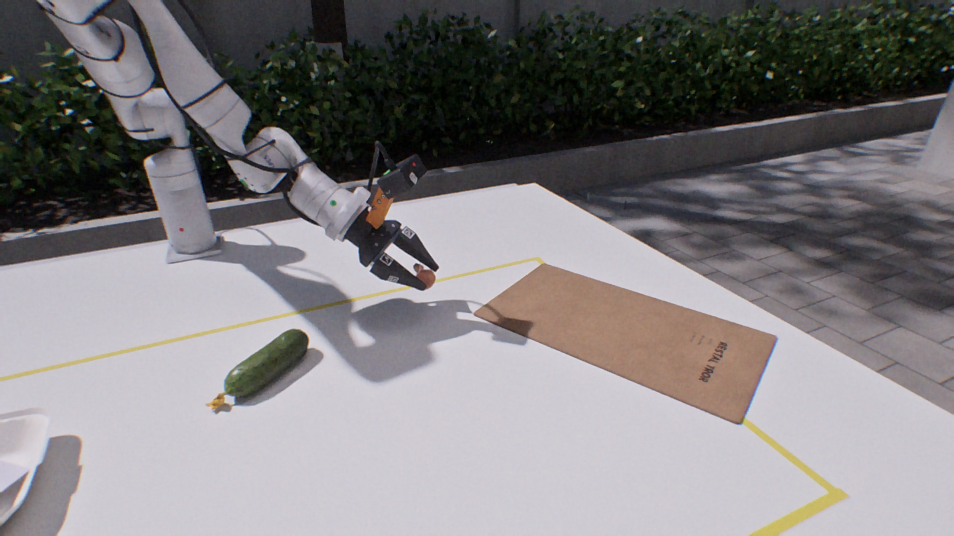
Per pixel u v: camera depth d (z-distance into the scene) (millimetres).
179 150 996
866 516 522
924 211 3520
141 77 793
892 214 3483
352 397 696
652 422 644
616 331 814
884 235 3184
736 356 752
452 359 765
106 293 964
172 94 693
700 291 928
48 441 580
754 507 534
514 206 1331
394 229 832
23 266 1080
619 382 712
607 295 914
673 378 711
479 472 581
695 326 823
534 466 587
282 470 588
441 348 790
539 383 714
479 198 1390
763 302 2515
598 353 765
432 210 1317
